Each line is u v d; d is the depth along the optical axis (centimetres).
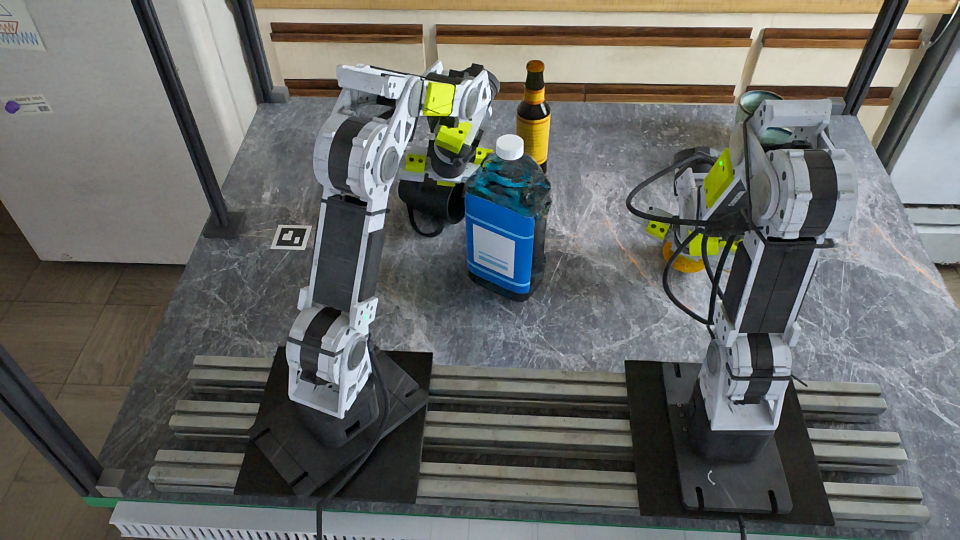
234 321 113.0
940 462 94.7
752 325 78.5
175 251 220.6
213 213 124.1
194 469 91.3
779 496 85.9
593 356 107.2
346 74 75.6
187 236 215.4
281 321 112.9
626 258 120.9
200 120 183.5
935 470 93.9
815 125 70.7
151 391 104.3
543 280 117.8
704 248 86.4
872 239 123.0
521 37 181.0
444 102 88.6
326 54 188.5
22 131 189.3
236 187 135.3
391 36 182.7
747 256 74.0
